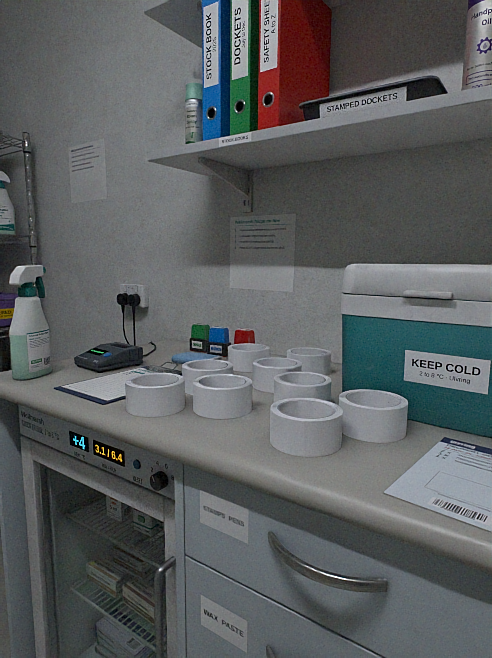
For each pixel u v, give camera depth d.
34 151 1.761
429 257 0.960
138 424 0.686
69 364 1.077
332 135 0.851
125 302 1.486
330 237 1.086
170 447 0.628
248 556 0.593
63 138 1.644
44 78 1.667
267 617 0.586
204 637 0.662
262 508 0.569
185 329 1.403
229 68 0.958
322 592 0.532
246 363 1.013
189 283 1.370
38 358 0.948
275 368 0.849
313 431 0.570
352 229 1.052
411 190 0.965
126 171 1.472
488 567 0.401
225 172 1.106
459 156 0.904
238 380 0.780
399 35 0.942
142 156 1.421
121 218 1.513
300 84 0.921
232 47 0.909
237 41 0.901
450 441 0.626
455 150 0.907
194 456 0.602
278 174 1.147
